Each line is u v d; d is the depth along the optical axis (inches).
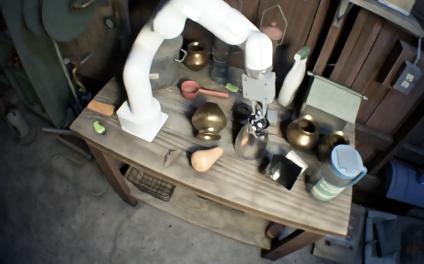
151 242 52.11
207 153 30.14
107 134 32.73
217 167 31.68
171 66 37.22
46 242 45.64
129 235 52.27
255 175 31.49
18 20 39.28
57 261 43.34
